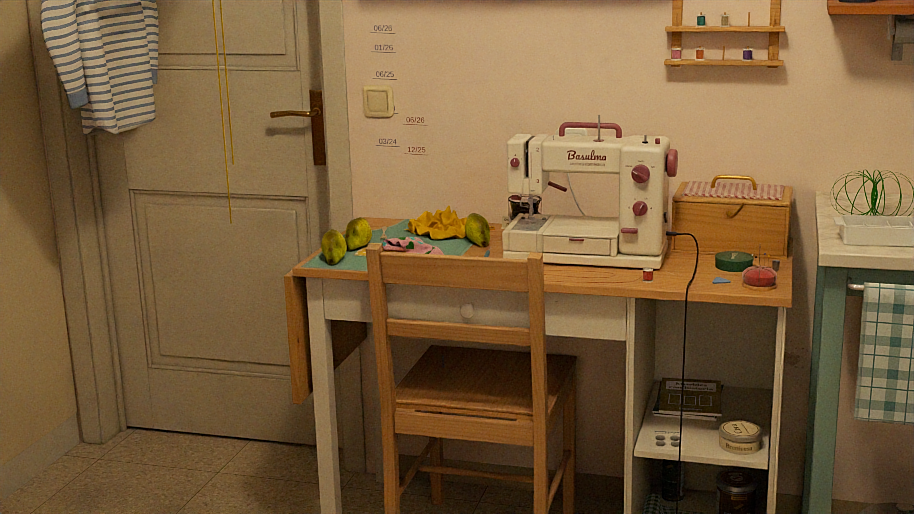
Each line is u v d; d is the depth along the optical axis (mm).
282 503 3257
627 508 2711
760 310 2951
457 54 3005
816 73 2782
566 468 3086
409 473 2961
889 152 2787
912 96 2739
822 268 2854
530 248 2717
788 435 3050
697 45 2838
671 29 2795
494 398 2781
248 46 3280
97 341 3583
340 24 3055
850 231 2385
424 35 3015
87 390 3603
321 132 3281
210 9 3280
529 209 2787
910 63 2720
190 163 3427
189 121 3390
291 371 2831
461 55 3003
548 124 2992
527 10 2925
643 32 2864
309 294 2791
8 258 3281
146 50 3122
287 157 3338
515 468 3290
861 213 2638
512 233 2719
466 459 3326
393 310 2741
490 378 2901
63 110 3362
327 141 3157
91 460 3546
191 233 3497
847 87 2772
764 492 3084
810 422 2970
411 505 3228
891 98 2753
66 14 2806
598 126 2666
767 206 2700
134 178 3492
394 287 2724
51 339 3497
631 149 2605
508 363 2995
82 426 3646
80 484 3396
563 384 2860
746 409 2877
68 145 3390
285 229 3409
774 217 2701
